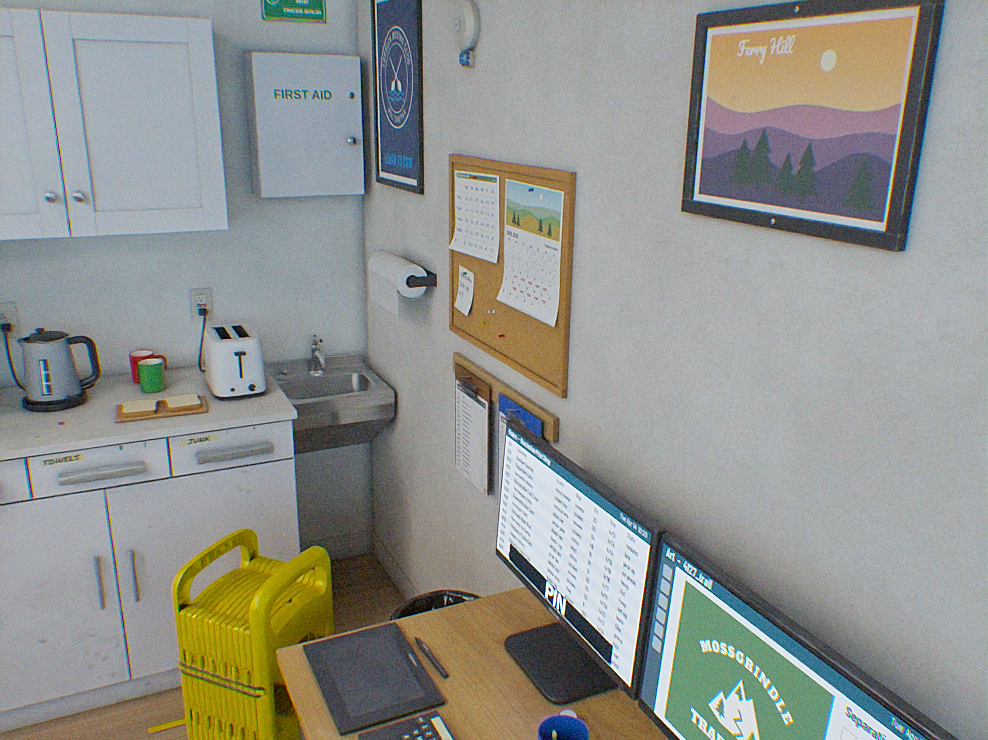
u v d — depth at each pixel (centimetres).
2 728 254.2
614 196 166.6
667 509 163.3
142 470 245.4
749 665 116.9
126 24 241.0
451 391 257.7
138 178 254.2
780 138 124.8
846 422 121.1
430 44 239.9
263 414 259.6
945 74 101.1
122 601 257.3
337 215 313.1
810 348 125.5
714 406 146.9
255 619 184.7
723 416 145.1
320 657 169.5
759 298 133.8
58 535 243.6
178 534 259.0
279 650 173.0
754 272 134.1
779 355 131.4
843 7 111.0
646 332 162.5
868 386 116.8
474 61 215.6
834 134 115.9
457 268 239.5
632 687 143.1
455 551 271.4
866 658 123.0
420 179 256.3
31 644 249.0
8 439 237.9
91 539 248.0
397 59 262.6
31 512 238.6
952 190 102.1
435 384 269.4
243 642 188.1
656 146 152.8
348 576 340.9
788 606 136.4
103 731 255.7
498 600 191.5
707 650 124.8
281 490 269.6
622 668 145.4
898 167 106.5
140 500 251.0
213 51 252.6
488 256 218.2
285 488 270.0
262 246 304.5
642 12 151.7
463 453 247.9
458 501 263.6
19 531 238.7
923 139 104.7
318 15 290.6
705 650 125.2
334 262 317.7
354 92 288.7
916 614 114.2
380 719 152.8
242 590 202.4
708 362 147.0
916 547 112.9
